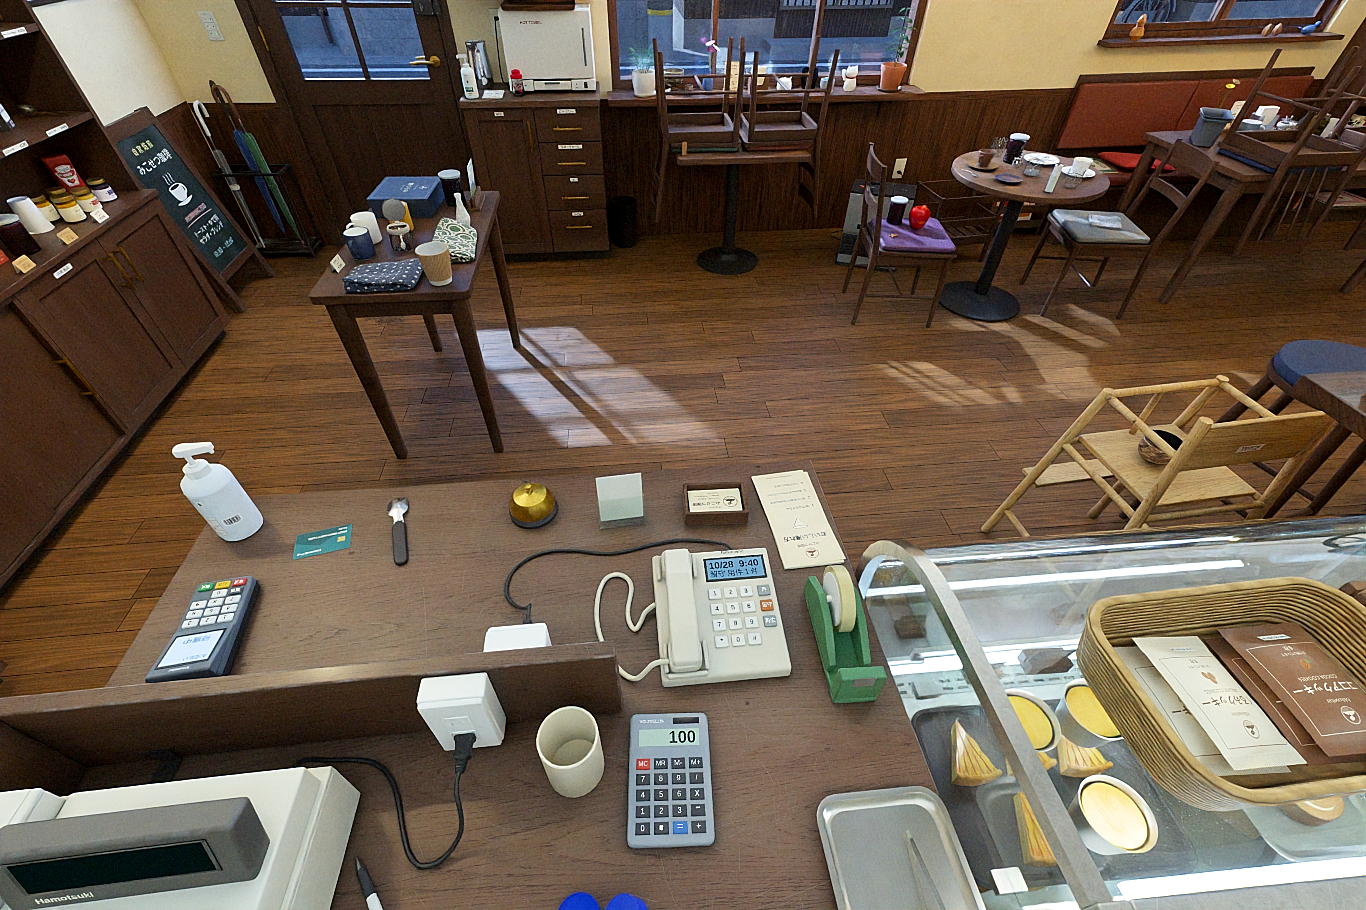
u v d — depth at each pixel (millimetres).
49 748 698
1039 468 1900
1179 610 654
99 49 2775
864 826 698
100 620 1905
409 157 3596
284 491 2311
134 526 2182
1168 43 3503
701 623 855
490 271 3654
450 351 3018
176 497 2285
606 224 3579
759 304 3384
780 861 676
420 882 661
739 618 857
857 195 3475
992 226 3624
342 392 2766
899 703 808
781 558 977
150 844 513
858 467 2426
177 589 933
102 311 2343
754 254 3850
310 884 606
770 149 3153
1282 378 1711
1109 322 3255
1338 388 1094
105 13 2825
